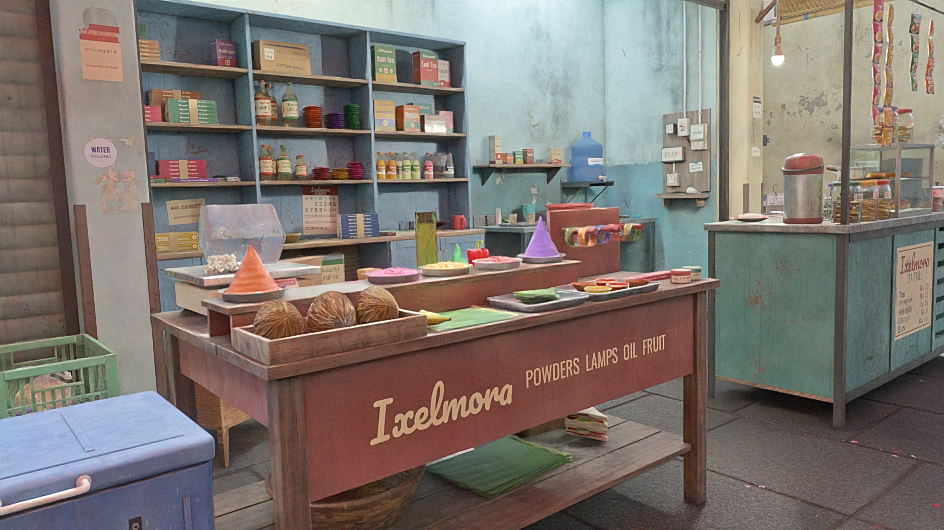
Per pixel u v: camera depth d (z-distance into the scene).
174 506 1.182
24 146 2.243
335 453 1.359
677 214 5.333
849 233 2.775
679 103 5.229
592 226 2.294
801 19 4.749
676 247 5.368
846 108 2.704
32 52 2.242
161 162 3.473
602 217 2.372
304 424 1.297
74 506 1.082
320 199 4.151
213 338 1.489
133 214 2.315
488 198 5.020
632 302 1.873
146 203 2.336
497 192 5.072
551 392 1.750
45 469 1.083
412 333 1.421
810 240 2.870
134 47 2.289
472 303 1.786
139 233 2.330
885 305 3.079
